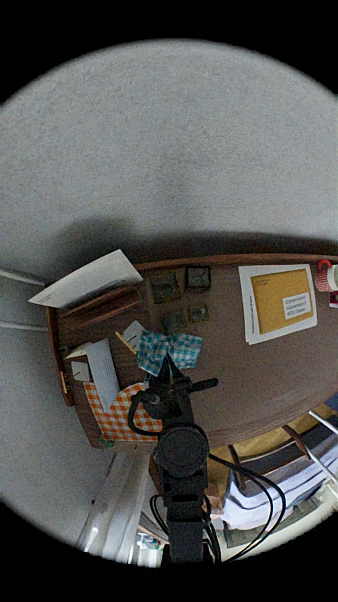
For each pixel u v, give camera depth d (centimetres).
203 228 37.3
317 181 14.5
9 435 16.2
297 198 21.3
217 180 19.8
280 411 38.0
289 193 20.4
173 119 8.8
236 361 38.6
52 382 47.2
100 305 37.5
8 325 28.6
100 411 38.2
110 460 63.6
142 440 37.7
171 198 24.3
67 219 23.3
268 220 32.5
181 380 24.5
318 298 39.2
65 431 42.6
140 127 9.5
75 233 29.2
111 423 38.0
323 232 34.5
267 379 38.4
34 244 27.0
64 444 37.9
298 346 38.6
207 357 38.7
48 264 41.2
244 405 38.1
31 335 41.8
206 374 38.6
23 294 39.8
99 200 21.1
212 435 37.9
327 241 41.5
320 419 56.0
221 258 36.4
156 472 107.8
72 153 10.2
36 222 20.1
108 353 37.4
